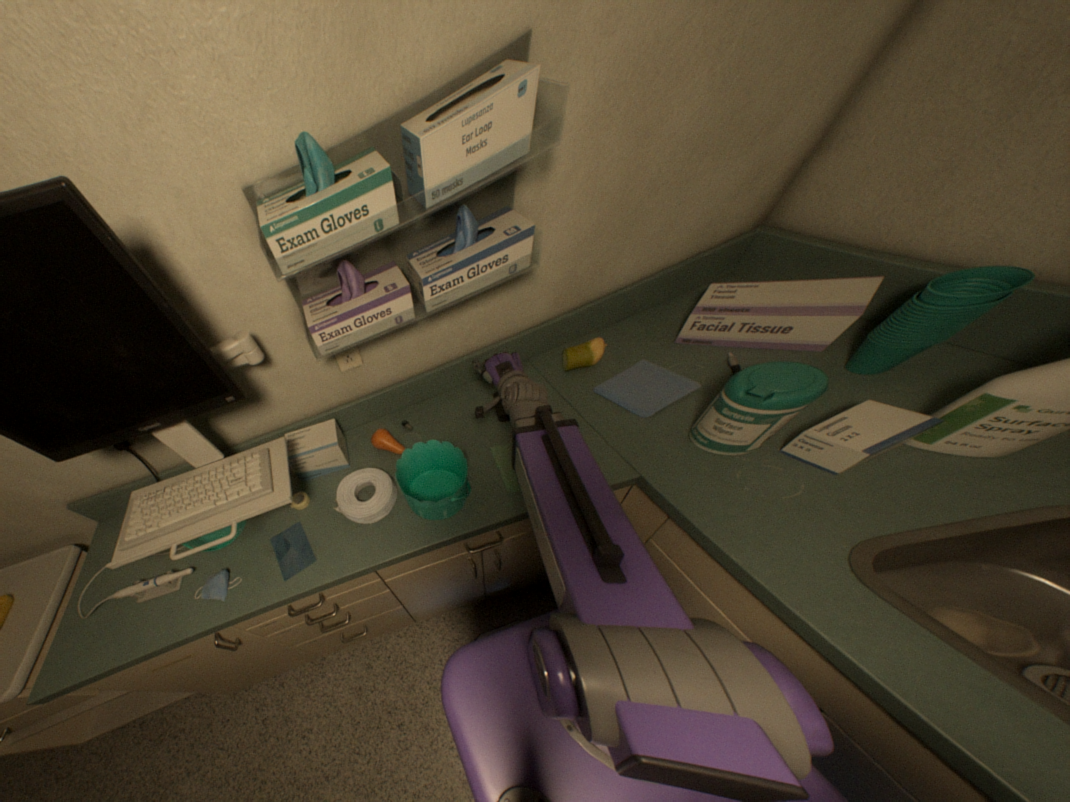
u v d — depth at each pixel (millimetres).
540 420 582
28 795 1672
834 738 739
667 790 429
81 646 976
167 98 605
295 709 1533
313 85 625
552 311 1054
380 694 1475
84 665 943
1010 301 788
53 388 651
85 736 1595
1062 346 769
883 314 901
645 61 728
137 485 1150
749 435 760
